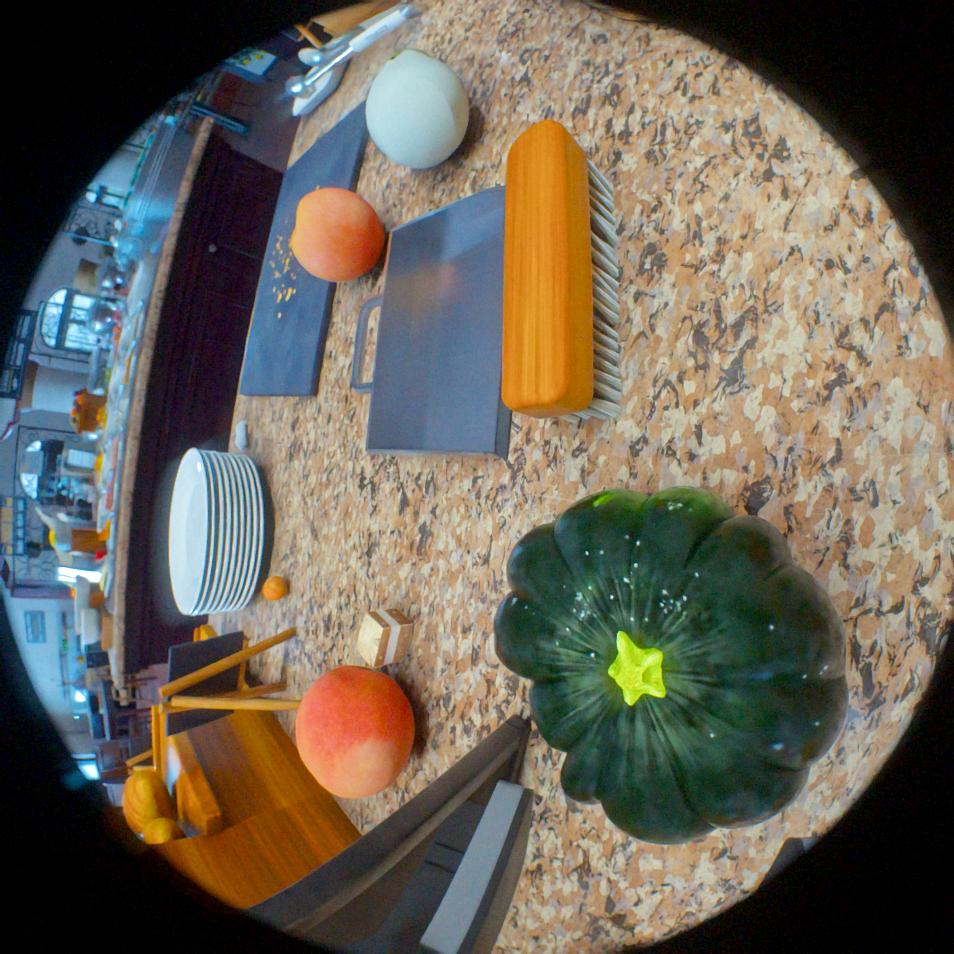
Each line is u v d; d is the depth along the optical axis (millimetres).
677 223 192
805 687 108
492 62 295
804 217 154
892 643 126
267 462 512
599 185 205
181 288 1825
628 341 207
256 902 236
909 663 121
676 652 132
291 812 331
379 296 318
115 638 1829
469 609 264
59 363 7760
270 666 466
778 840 139
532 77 264
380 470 343
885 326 134
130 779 323
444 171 321
